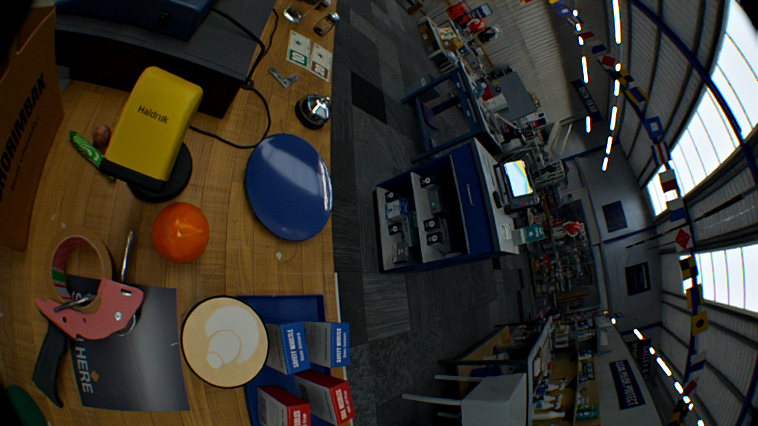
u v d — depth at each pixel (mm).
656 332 7026
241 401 271
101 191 190
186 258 239
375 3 3518
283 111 466
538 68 8083
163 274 247
